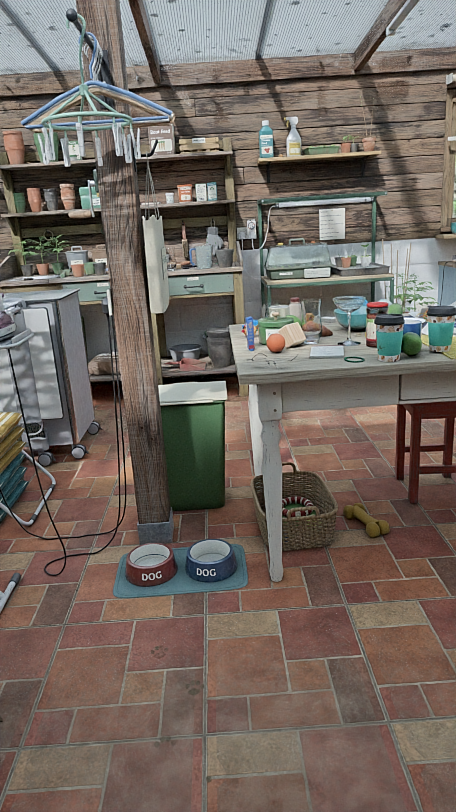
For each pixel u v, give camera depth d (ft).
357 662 5.208
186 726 4.658
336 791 4.054
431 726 4.516
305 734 4.517
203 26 11.094
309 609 5.953
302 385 5.766
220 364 13.377
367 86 13.300
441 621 5.657
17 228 13.814
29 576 6.842
